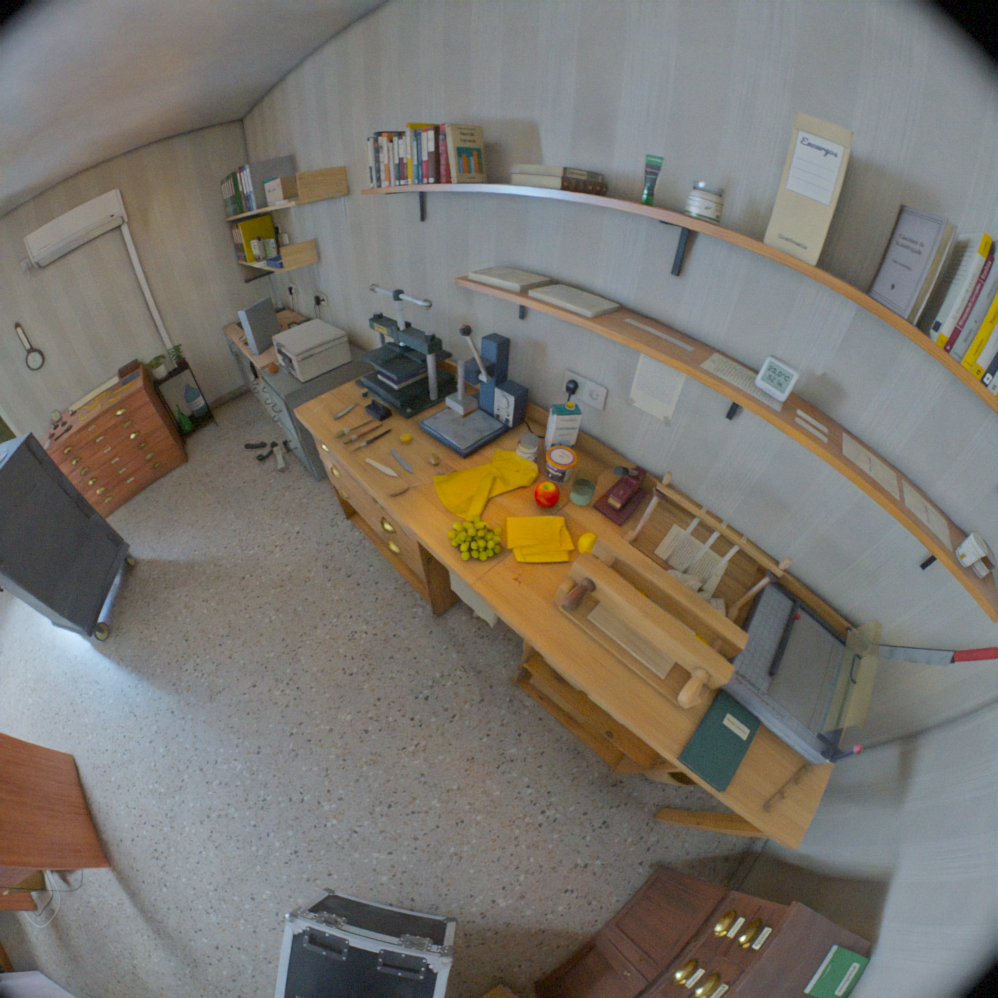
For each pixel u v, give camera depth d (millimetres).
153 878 739
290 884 917
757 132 354
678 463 1046
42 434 1705
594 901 927
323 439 1314
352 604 1822
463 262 1188
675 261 686
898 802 469
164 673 1457
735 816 728
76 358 1699
